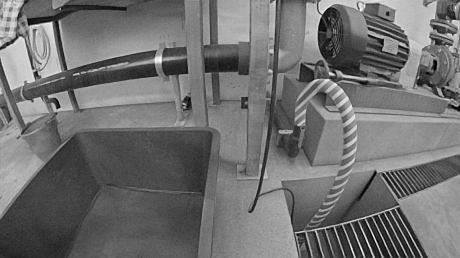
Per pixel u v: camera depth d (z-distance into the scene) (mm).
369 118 521
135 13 799
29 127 526
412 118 538
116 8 615
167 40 913
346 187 617
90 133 415
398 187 483
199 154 444
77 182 378
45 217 235
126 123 888
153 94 1093
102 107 1102
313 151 597
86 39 832
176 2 794
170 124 874
